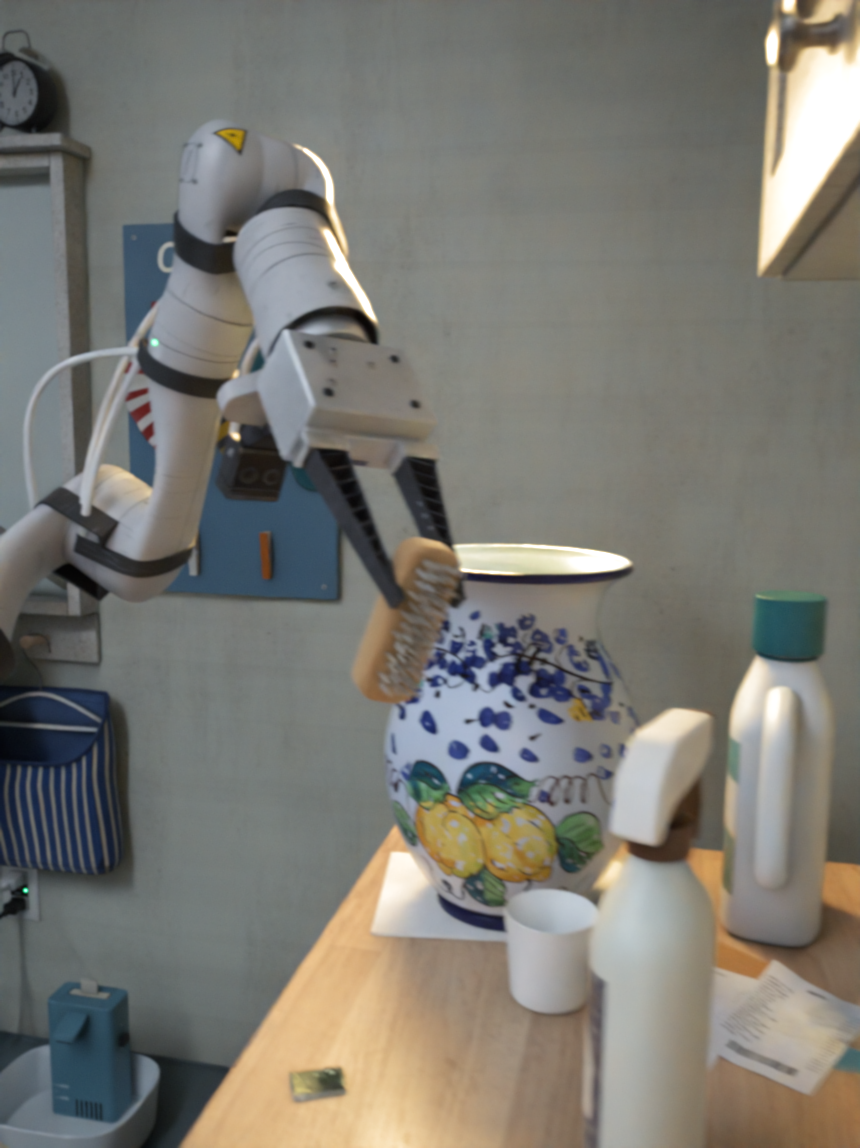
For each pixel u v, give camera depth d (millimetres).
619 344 1451
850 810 1474
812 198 602
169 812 1717
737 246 1399
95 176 1585
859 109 452
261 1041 697
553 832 784
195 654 1665
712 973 528
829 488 1418
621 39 1394
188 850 1720
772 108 870
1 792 1667
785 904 821
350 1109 629
